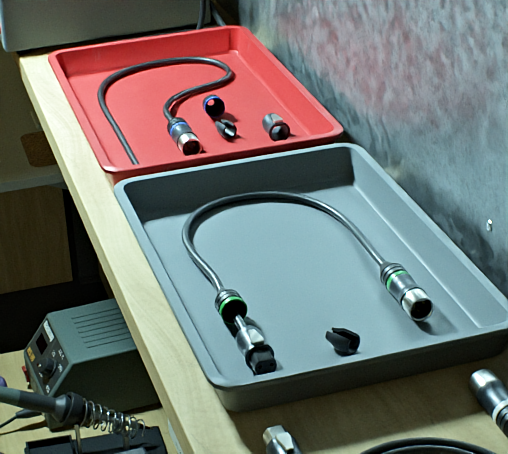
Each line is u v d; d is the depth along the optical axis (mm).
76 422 1504
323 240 1025
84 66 1370
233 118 1249
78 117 1199
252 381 810
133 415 1644
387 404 833
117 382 1621
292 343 896
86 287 3722
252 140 1202
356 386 846
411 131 1049
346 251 1008
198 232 1046
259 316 929
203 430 817
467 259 934
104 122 1255
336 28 1179
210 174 1090
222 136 1212
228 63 1382
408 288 915
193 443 805
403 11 1021
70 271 3741
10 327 3545
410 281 925
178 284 974
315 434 808
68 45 1465
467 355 861
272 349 864
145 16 1457
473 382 825
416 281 963
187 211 1080
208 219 1065
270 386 822
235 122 1240
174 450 1576
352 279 970
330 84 1223
